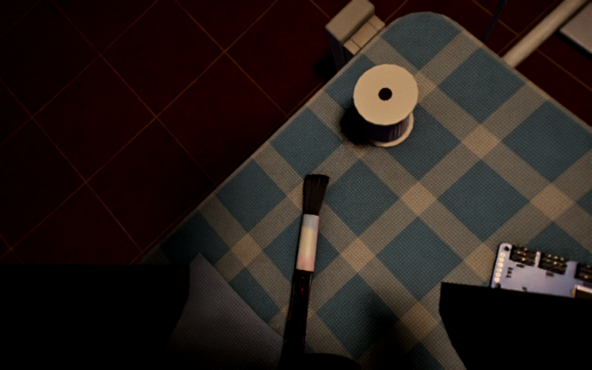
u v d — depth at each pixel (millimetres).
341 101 280
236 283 273
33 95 1381
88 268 98
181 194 1242
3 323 78
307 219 259
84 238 1273
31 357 85
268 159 282
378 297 256
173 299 140
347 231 266
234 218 280
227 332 268
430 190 261
